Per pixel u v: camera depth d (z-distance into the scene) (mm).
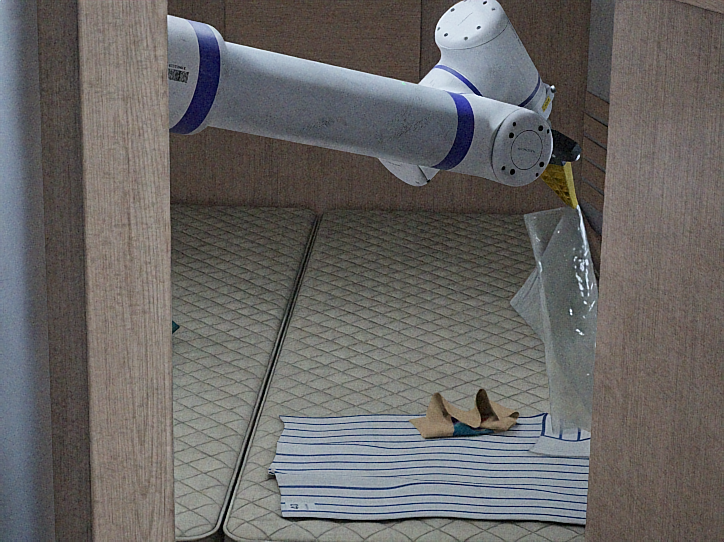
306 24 4302
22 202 1181
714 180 1599
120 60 1232
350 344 3390
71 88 1253
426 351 3357
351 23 4295
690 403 1674
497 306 3638
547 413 2995
